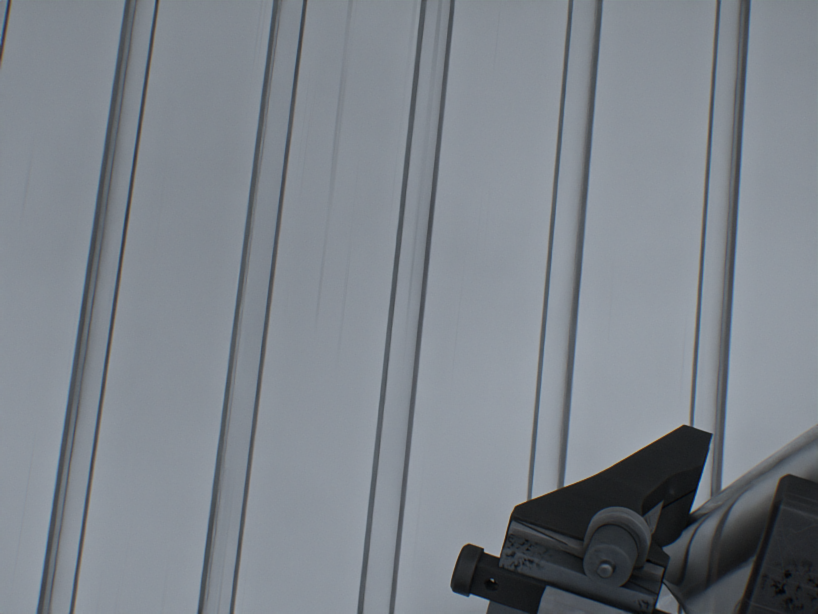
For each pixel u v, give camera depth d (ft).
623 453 2.171
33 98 2.269
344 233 2.231
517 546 1.794
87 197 2.240
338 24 2.294
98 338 2.240
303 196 2.242
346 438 2.173
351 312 2.208
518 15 2.298
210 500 2.155
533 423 2.179
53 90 2.271
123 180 2.287
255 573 2.136
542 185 2.247
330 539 2.145
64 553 2.179
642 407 2.184
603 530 1.768
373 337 2.201
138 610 2.125
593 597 1.780
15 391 2.184
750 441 2.175
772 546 1.437
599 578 1.756
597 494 1.877
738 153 2.261
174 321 2.205
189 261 2.222
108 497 2.155
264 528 2.148
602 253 2.227
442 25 2.337
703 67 2.283
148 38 2.330
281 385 2.187
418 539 2.146
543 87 2.276
